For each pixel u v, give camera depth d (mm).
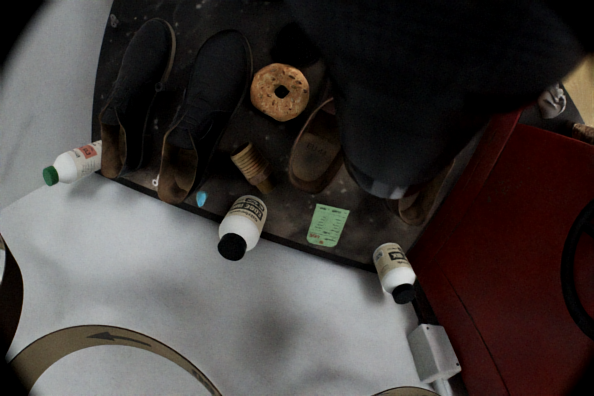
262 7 241
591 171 142
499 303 253
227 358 224
